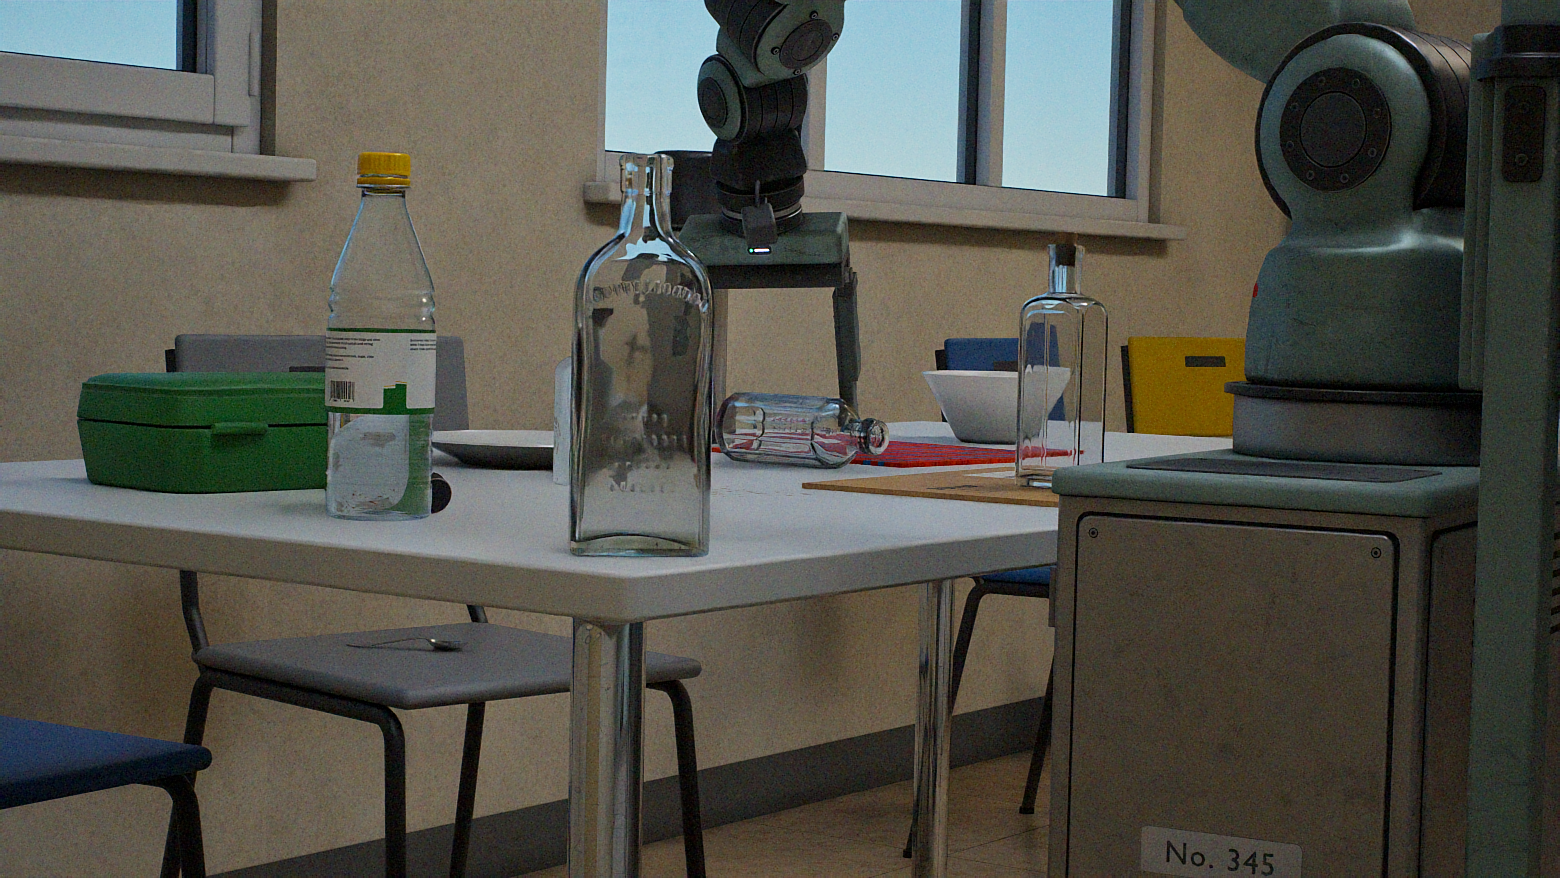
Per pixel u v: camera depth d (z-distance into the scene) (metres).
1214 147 5.592
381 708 2.682
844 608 4.552
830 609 4.518
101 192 3.203
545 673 2.787
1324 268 1.500
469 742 3.221
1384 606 1.305
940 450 2.337
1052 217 4.960
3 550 3.114
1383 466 1.472
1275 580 1.332
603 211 3.973
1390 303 1.485
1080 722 1.387
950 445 2.420
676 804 4.193
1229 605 1.344
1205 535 1.349
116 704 3.264
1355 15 1.531
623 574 1.294
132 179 3.241
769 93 2.006
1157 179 5.412
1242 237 5.722
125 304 3.242
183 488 1.702
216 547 1.464
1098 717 1.382
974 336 4.850
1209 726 1.352
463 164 3.719
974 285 4.841
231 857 3.432
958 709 4.873
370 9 3.555
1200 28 1.587
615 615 1.296
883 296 4.599
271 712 3.476
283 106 3.437
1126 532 1.370
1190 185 5.512
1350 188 1.503
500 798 3.853
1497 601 1.226
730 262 2.076
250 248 3.403
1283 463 1.456
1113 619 1.376
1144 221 5.410
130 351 3.253
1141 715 1.370
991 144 4.911
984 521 1.647
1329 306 1.499
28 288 3.123
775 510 1.691
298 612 3.506
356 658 2.864
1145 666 1.368
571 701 1.386
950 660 2.876
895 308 4.632
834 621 4.529
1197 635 1.353
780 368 4.362
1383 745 1.308
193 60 3.360
